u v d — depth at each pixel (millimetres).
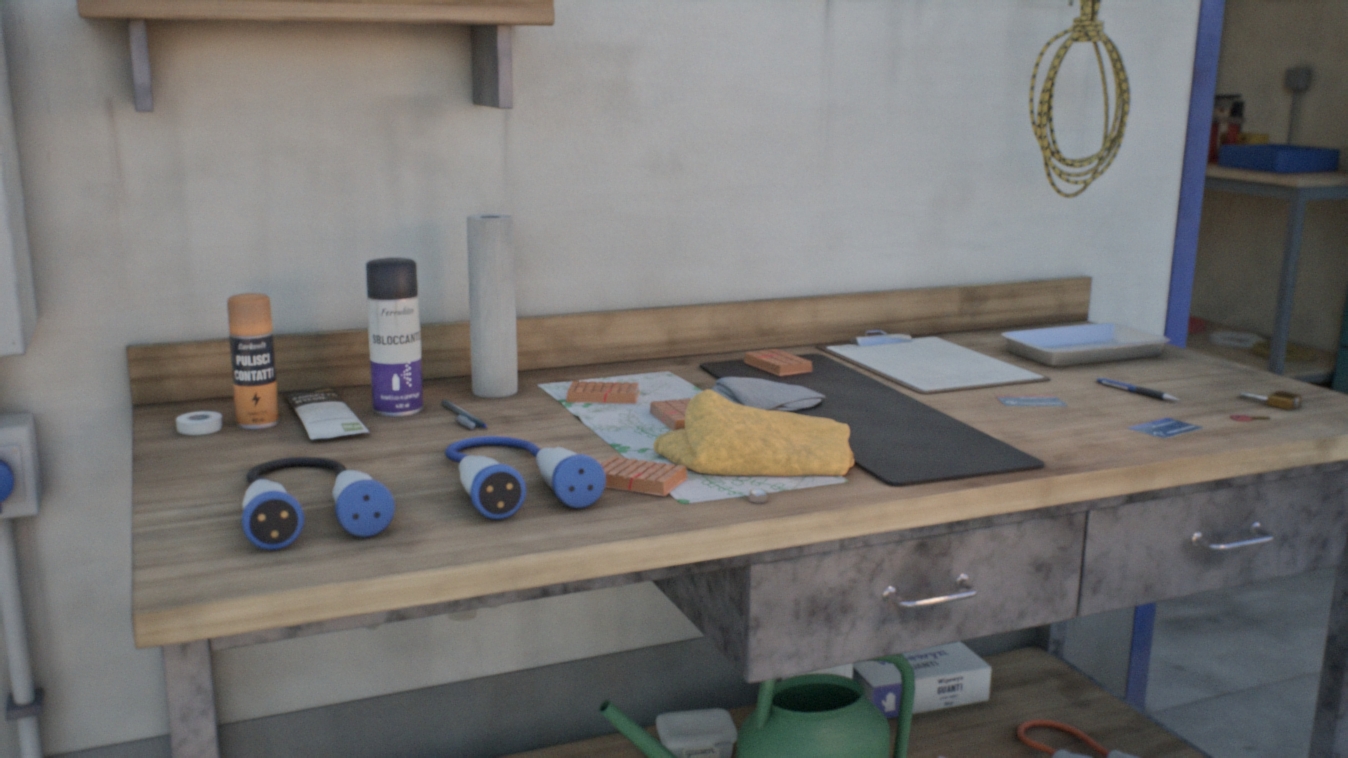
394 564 1169
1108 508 1541
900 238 2101
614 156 1873
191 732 1140
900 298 2105
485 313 1701
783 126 1969
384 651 1916
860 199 2053
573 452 1353
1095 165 2109
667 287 1957
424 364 1814
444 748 1992
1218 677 2759
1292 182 4553
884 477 1405
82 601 1727
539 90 1806
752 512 1309
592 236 1889
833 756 1700
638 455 1487
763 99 1945
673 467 1396
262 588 1114
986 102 2104
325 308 1761
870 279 2097
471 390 1767
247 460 1459
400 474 1416
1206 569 1633
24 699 1686
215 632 1096
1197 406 1721
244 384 1565
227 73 1641
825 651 1423
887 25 1998
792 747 1699
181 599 1090
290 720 1881
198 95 1634
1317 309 5223
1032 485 1419
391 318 1606
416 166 1763
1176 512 1587
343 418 1584
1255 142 5127
